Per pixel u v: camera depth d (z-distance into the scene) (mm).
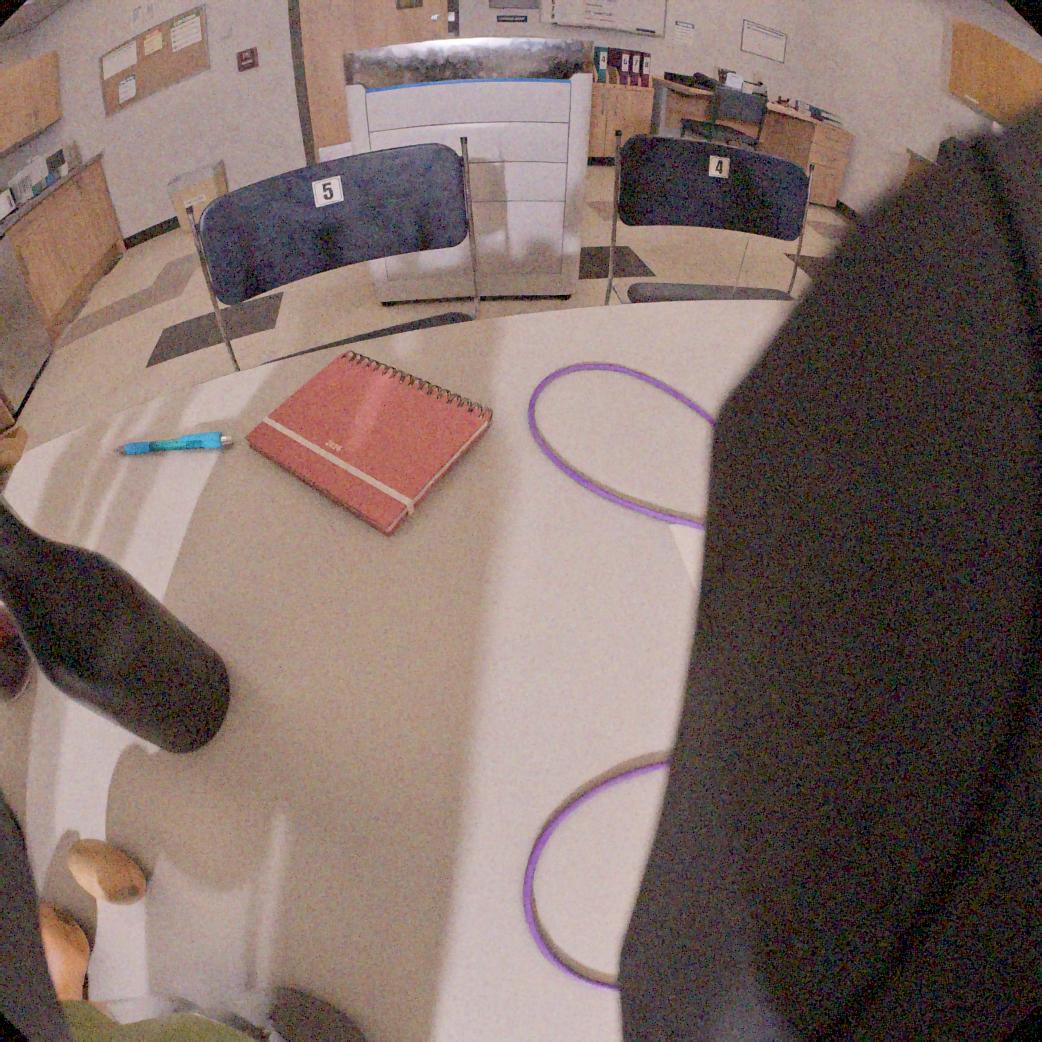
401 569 315
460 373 421
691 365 434
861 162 2481
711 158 884
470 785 242
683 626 294
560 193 1454
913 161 1636
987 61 656
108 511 339
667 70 2538
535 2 1966
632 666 280
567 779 244
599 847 222
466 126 1245
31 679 248
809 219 2698
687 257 2094
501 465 363
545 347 443
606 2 2030
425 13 1969
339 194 766
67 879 166
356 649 285
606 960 184
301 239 798
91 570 167
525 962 185
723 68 2477
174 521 334
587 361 432
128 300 2078
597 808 235
